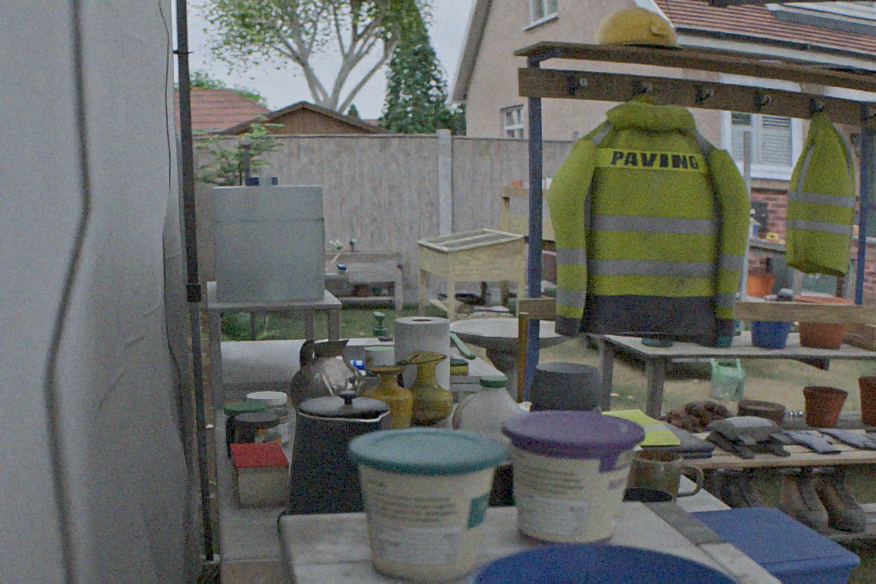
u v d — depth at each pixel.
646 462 1.500
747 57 8.191
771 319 2.819
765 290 8.215
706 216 2.559
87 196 0.394
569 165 2.499
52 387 0.430
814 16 8.114
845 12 8.234
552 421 0.763
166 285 2.417
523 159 8.597
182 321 2.583
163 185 1.383
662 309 2.658
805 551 1.144
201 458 2.975
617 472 0.724
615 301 2.645
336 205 8.696
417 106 31.562
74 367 0.548
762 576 0.696
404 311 8.486
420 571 0.699
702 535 0.782
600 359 3.985
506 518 0.830
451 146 8.530
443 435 0.727
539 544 0.760
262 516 1.537
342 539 0.793
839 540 3.106
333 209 8.712
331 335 2.223
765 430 2.729
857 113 2.563
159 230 1.445
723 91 2.536
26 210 0.295
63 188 0.347
